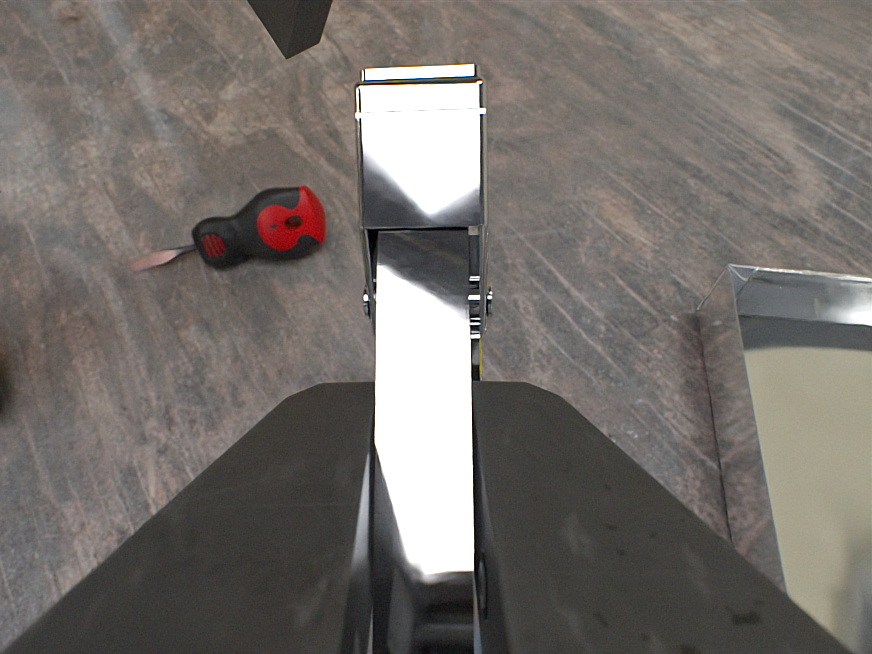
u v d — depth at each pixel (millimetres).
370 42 436
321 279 314
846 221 325
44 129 392
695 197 338
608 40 427
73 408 276
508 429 88
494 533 68
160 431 268
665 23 437
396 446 87
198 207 347
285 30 133
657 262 313
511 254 319
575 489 75
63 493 254
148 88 413
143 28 457
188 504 73
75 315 306
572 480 77
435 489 86
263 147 375
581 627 57
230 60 429
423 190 92
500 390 99
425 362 89
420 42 434
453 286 91
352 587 64
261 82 413
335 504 73
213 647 55
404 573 83
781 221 326
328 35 443
